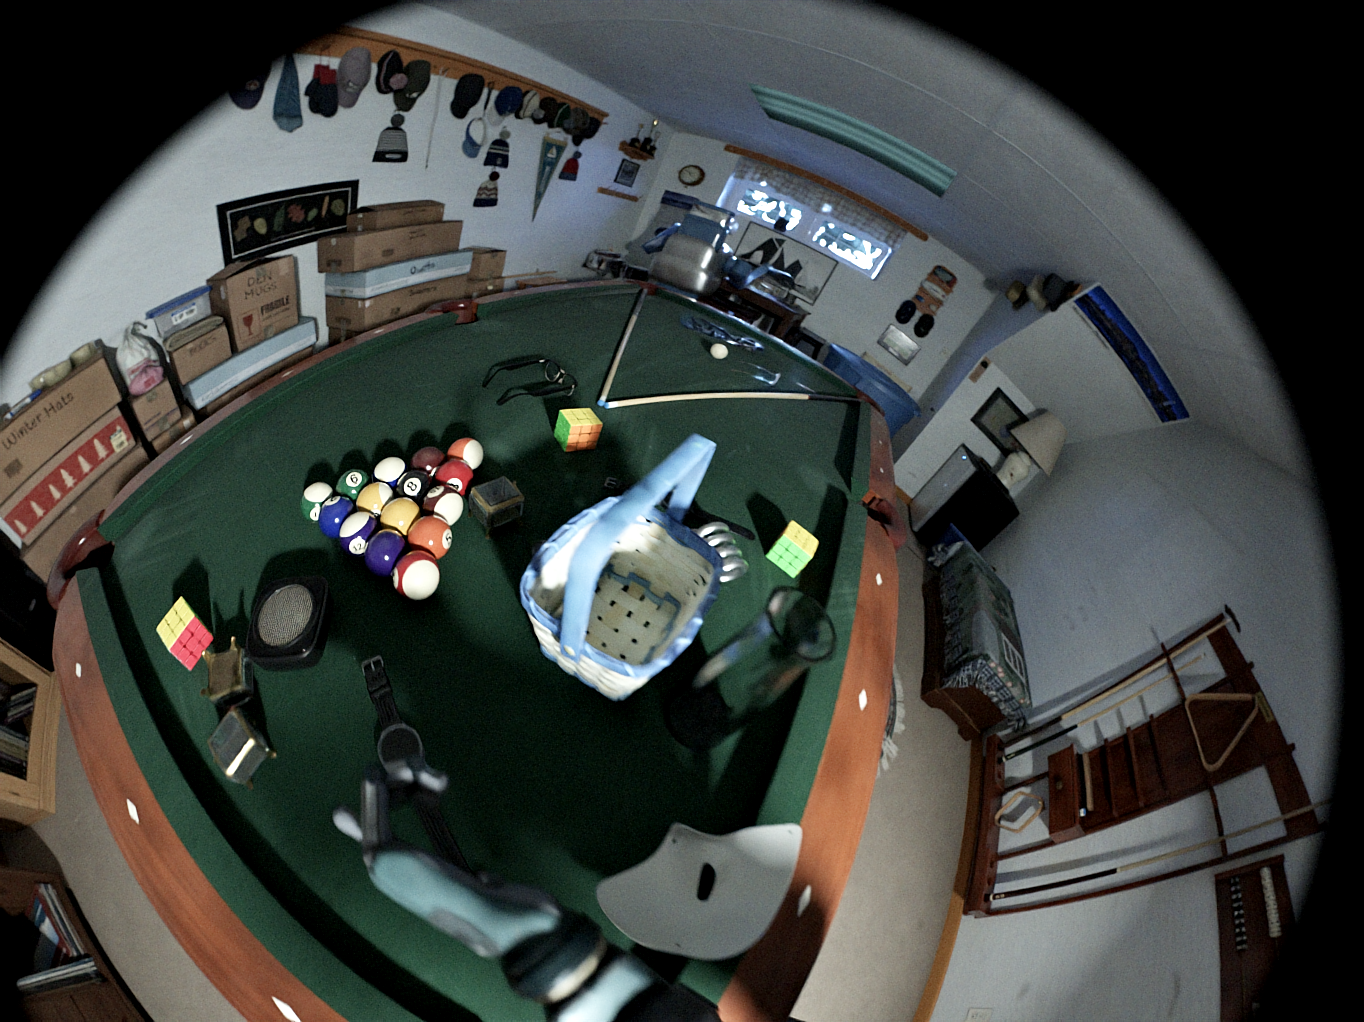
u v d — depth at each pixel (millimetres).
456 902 177
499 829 366
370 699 377
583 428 595
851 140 652
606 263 2281
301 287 876
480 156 878
